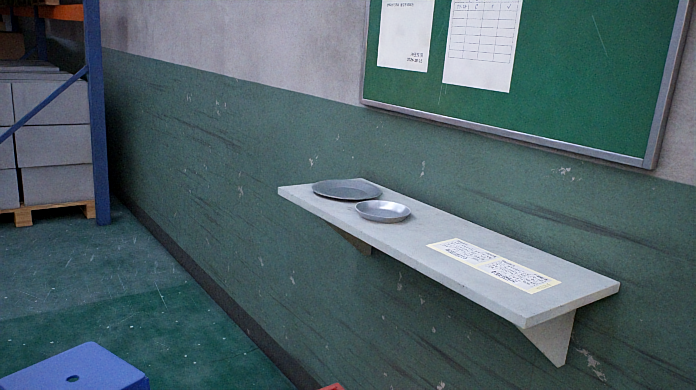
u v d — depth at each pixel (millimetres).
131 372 1534
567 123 1112
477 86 1292
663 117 960
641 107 988
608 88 1034
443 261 1114
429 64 1413
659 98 958
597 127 1061
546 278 1065
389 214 1383
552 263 1146
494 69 1246
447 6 1341
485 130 1283
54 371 1512
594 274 1104
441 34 1367
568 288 1029
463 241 1235
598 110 1055
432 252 1158
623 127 1019
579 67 1078
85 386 1460
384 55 1553
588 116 1074
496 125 1259
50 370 1515
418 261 1108
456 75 1341
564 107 1114
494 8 1227
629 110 1007
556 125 1133
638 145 1000
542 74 1147
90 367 1542
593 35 1047
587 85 1068
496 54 1237
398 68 1511
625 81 1007
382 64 1564
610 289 1057
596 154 1065
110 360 1581
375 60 1588
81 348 1627
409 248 1171
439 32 1372
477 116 1302
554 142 1138
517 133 1210
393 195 1565
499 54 1230
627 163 1017
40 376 1486
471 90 1308
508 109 1227
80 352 1608
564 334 1162
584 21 1059
